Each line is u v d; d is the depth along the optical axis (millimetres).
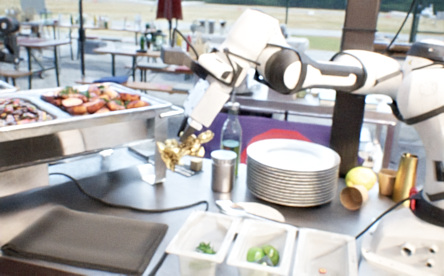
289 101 2524
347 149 1344
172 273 849
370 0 1225
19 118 1114
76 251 893
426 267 840
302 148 1281
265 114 2898
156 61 9349
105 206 1105
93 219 1026
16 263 871
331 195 1155
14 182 1073
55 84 6922
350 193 1206
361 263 880
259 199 1185
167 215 1074
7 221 1011
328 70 990
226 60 992
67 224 999
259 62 1019
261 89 2831
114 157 1351
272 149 1271
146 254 893
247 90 2636
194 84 2682
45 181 1124
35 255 876
